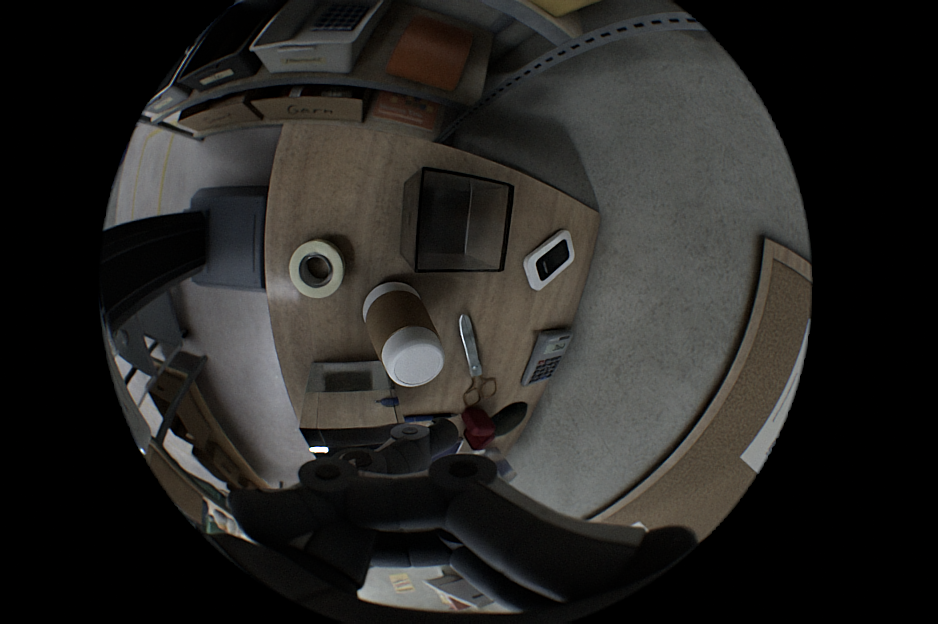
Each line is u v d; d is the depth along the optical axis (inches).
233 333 33.13
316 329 8.15
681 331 7.69
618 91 9.46
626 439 9.22
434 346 5.69
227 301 31.06
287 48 7.15
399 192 7.93
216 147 19.70
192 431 15.20
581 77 12.25
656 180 8.93
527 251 11.31
